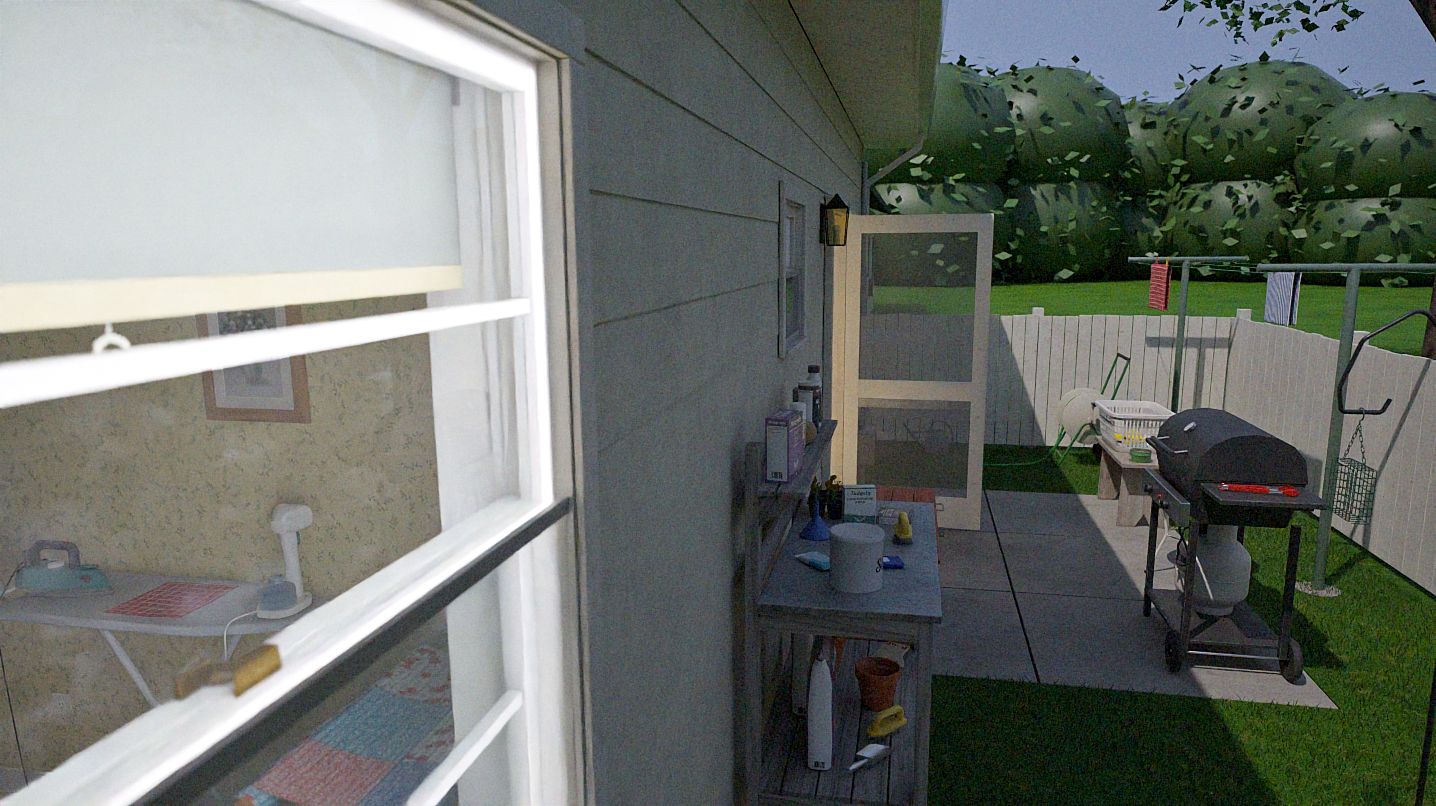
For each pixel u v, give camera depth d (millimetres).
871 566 2594
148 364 621
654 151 1693
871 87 5172
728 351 2426
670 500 1872
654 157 1693
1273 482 3756
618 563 1565
